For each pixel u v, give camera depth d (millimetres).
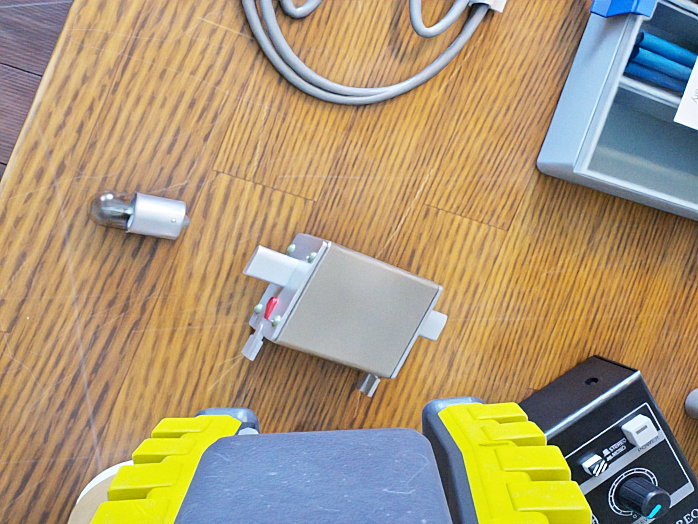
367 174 299
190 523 63
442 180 311
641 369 366
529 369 343
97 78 258
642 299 358
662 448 336
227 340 291
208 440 155
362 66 290
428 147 306
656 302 362
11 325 263
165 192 273
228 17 269
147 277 276
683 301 367
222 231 283
